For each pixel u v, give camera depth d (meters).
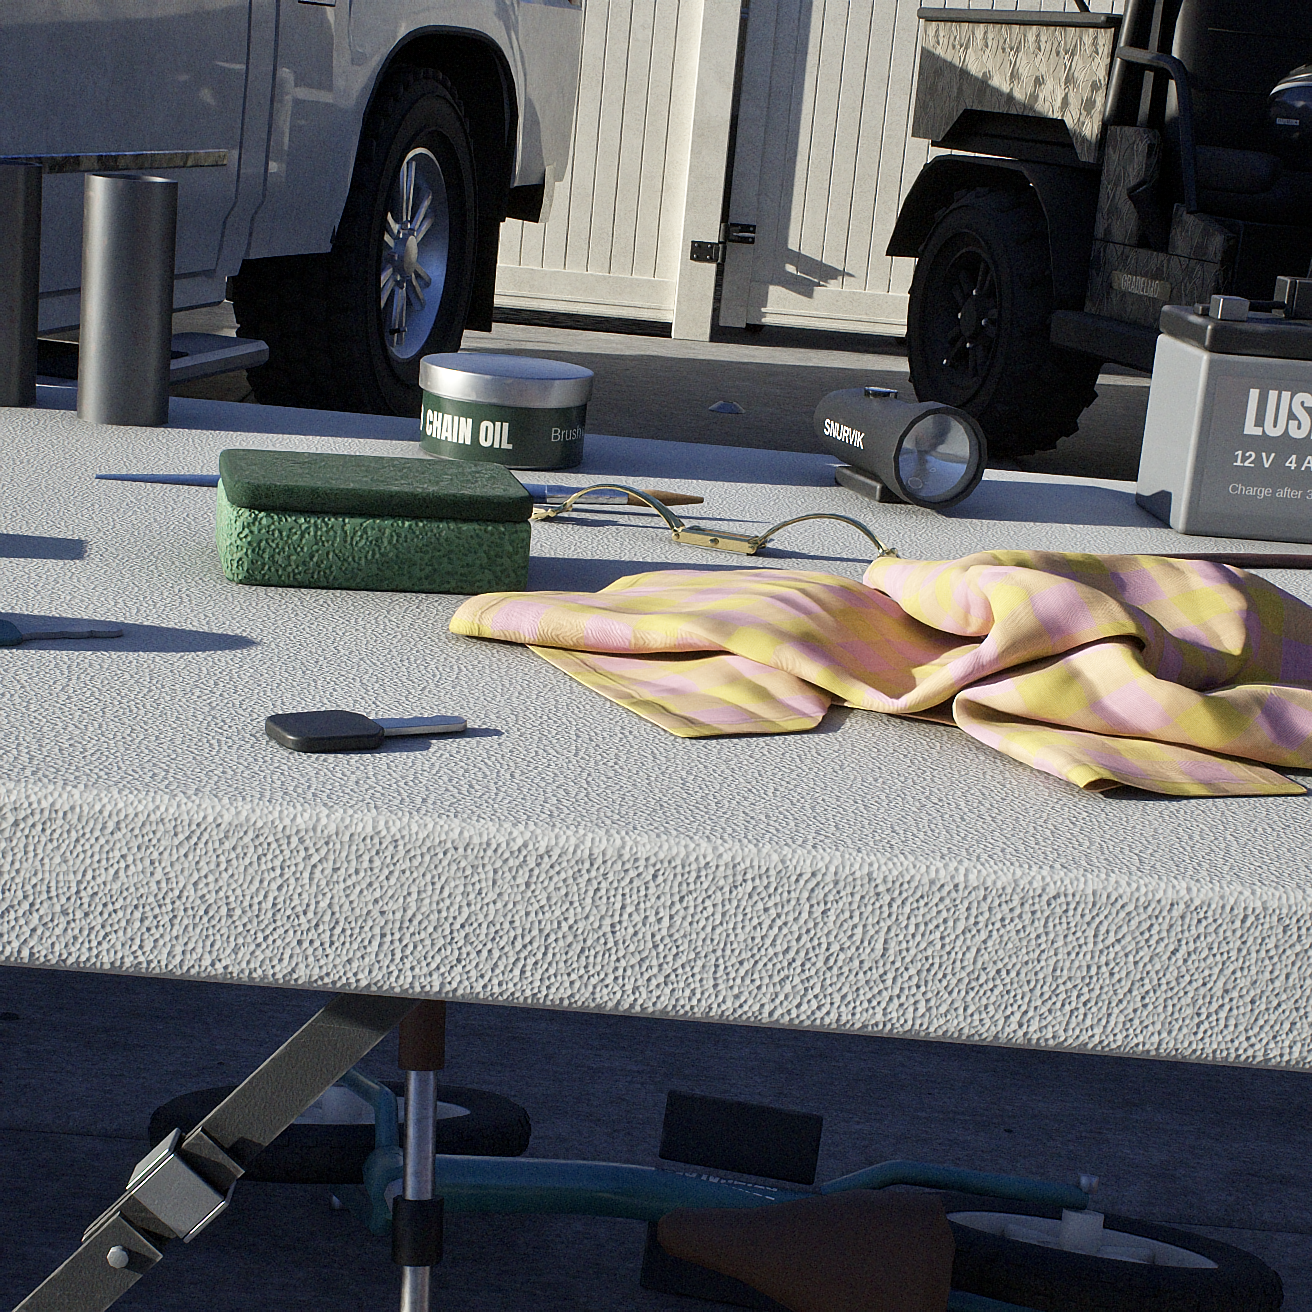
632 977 0.564
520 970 0.563
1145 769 0.639
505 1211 1.797
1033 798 0.616
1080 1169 2.189
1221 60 5.672
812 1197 1.703
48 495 0.878
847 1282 1.665
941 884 0.559
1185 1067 2.443
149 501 0.884
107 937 0.561
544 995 0.565
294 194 4.892
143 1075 2.203
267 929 0.560
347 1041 0.889
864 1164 2.158
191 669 0.664
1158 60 5.457
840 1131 2.220
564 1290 1.892
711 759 0.624
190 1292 1.839
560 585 0.809
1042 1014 0.566
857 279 8.333
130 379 1.034
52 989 2.376
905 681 0.706
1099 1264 1.743
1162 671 0.692
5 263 1.043
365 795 0.569
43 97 3.860
